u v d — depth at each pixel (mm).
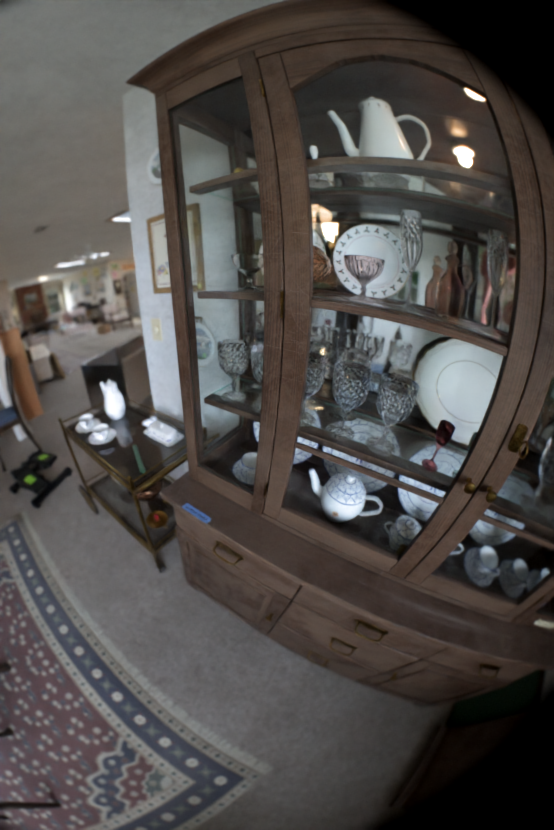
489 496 227
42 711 526
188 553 971
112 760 365
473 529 434
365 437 700
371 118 186
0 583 1152
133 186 909
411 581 406
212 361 1055
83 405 3333
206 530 768
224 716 594
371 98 150
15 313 10882
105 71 394
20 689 600
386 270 462
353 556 523
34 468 2108
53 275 9832
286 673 741
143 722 568
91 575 1297
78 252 5639
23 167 1074
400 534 492
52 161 1144
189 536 881
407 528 490
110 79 460
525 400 165
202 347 1067
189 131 604
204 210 770
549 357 112
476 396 394
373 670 459
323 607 526
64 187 1685
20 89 328
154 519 1358
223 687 727
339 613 490
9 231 2403
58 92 453
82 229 3472
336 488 628
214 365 1080
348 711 473
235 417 1120
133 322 9371
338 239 509
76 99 552
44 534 1550
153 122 650
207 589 1040
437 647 268
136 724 556
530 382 152
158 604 1145
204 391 1188
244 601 835
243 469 850
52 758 300
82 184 1732
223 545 734
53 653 834
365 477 716
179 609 1116
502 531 352
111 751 410
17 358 2739
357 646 481
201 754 421
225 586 884
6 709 467
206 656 878
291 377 482
